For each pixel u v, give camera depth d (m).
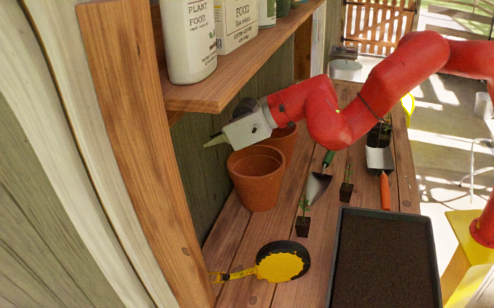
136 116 0.381
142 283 0.620
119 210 0.460
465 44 0.600
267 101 0.633
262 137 0.648
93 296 0.753
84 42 0.326
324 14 2.797
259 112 0.633
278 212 0.923
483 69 0.570
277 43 0.642
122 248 0.548
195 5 0.381
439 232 2.055
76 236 0.564
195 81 0.439
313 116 0.608
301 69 1.712
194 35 0.402
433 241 0.768
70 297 0.821
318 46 2.970
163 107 0.406
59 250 0.630
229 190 1.042
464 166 2.685
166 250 0.547
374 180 1.056
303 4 1.080
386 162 1.102
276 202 0.951
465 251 0.820
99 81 0.357
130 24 0.307
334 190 1.009
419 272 0.710
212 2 0.428
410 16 4.546
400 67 0.578
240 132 0.645
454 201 2.310
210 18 0.430
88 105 0.363
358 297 0.656
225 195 1.010
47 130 0.370
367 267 0.725
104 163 0.413
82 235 0.515
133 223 0.501
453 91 4.109
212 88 0.429
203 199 0.843
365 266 0.727
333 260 0.719
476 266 0.781
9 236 0.655
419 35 0.581
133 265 0.576
